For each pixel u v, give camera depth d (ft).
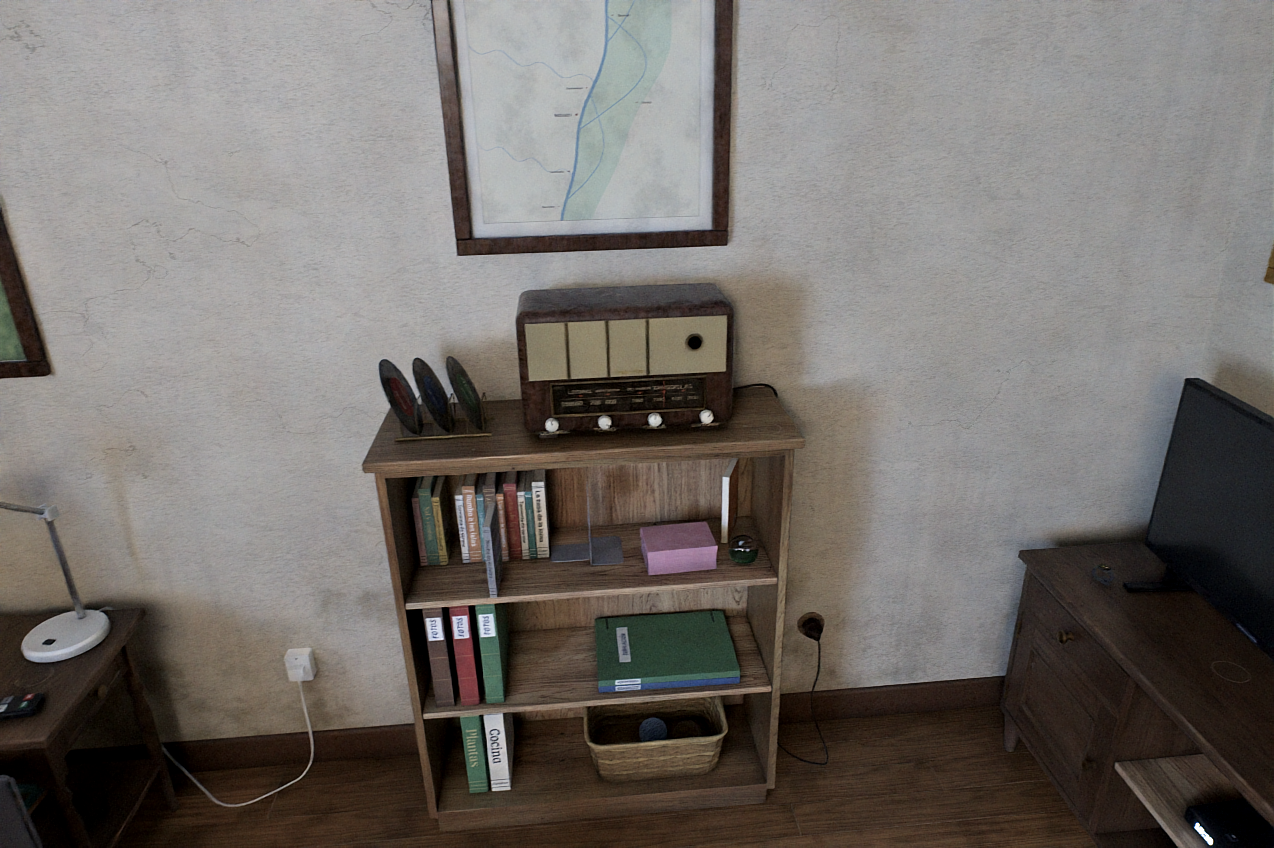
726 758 7.196
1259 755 4.875
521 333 5.394
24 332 5.907
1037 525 7.451
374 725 7.632
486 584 6.155
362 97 5.593
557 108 5.708
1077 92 6.013
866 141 6.011
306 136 5.655
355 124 5.654
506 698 6.484
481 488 6.306
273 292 6.038
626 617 7.222
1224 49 5.990
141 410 6.286
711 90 5.754
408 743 7.687
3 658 6.035
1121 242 6.488
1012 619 7.841
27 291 5.876
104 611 6.553
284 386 6.317
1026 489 7.292
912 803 7.118
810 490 7.094
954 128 6.033
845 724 7.993
